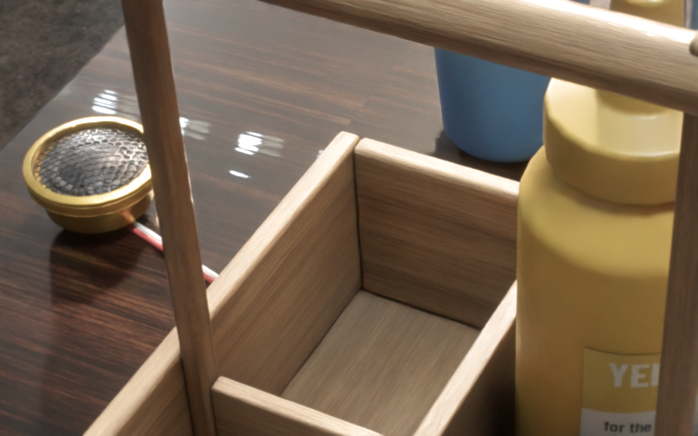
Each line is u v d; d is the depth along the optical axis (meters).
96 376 0.564
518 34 0.339
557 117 0.404
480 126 0.622
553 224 0.414
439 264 0.550
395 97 0.672
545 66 0.340
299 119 0.665
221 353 0.495
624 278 0.408
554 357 0.437
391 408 0.536
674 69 0.327
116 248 0.612
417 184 0.532
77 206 0.597
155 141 0.419
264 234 0.508
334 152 0.536
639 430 0.442
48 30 2.073
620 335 0.420
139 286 0.597
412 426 0.530
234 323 0.497
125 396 0.461
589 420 0.443
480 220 0.529
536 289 0.429
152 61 0.402
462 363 0.475
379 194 0.544
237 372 0.508
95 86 0.688
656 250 0.405
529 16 0.339
